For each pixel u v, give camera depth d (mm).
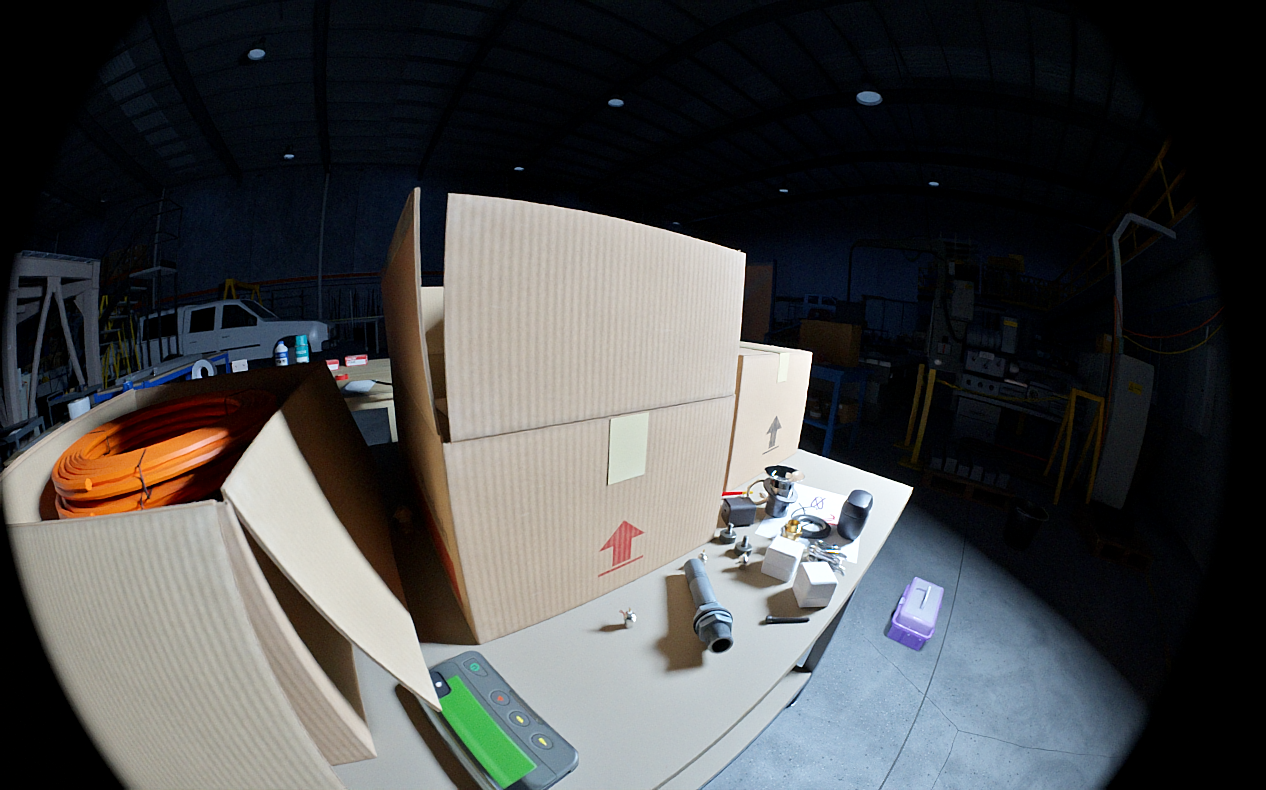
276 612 125
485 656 301
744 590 412
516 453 296
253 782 59
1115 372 1200
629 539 407
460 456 267
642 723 242
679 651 324
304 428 273
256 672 92
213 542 96
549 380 299
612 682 286
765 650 316
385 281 521
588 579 382
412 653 230
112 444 155
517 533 314
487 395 269
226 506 105
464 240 230
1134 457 956
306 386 336
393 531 483
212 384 393
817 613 360
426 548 458
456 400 255
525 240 257
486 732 211
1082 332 4369
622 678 291
